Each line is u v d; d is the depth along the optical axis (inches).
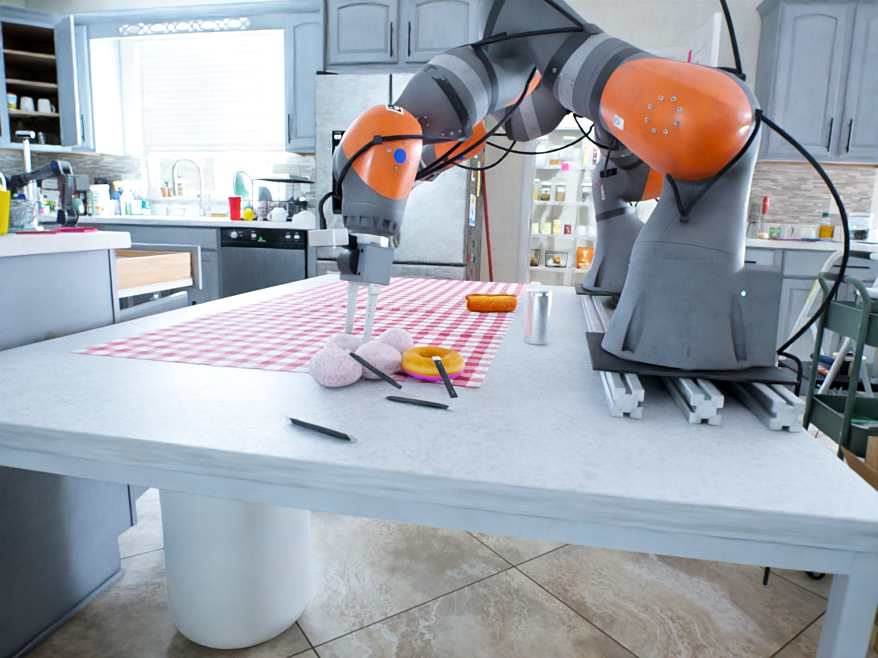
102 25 158.92
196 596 48.45
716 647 53.20
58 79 161.62
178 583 49.08
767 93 134.72
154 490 80.15
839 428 63.07
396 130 35.76
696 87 30.96
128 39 170.79
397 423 28.73
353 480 23.88
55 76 176.67
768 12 135.92
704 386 31.15
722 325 33.78
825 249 125.29
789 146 133.89
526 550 68.76
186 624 49.48
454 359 36.29
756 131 32.37
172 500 47.46
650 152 33.45
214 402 30.92
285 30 150.31
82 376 34.78
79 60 161.48
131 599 57.24
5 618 47.32
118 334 46.79
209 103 171.11
